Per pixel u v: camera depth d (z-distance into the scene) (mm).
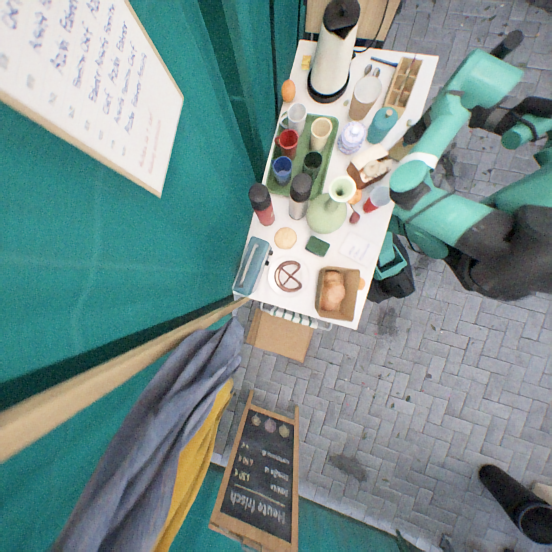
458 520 1456
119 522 243
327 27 594
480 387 1421
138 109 314
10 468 314
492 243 337
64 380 363
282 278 837
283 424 1427
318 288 768
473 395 1428
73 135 242
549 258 284
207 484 1479
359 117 754
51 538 462
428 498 1481
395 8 662
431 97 1431
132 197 453
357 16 580
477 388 1424
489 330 1408
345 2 580
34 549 424
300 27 1294
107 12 242
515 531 1407
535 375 1374
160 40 399
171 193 550
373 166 693
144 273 526
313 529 1381
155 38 386
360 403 1534
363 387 1531
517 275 322
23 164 273
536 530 1190
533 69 1345
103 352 434
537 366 1371
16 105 193
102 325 441
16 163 266
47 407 230
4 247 261
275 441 1304
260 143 912
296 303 835
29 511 369
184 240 708
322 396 1574
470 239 363
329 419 1568
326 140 743
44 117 214
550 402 1368
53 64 209
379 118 696
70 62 222
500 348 1400
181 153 503
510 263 323
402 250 1318
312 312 827
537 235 283
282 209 836
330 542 1337
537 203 346
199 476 561
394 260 1256
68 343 369
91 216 372
